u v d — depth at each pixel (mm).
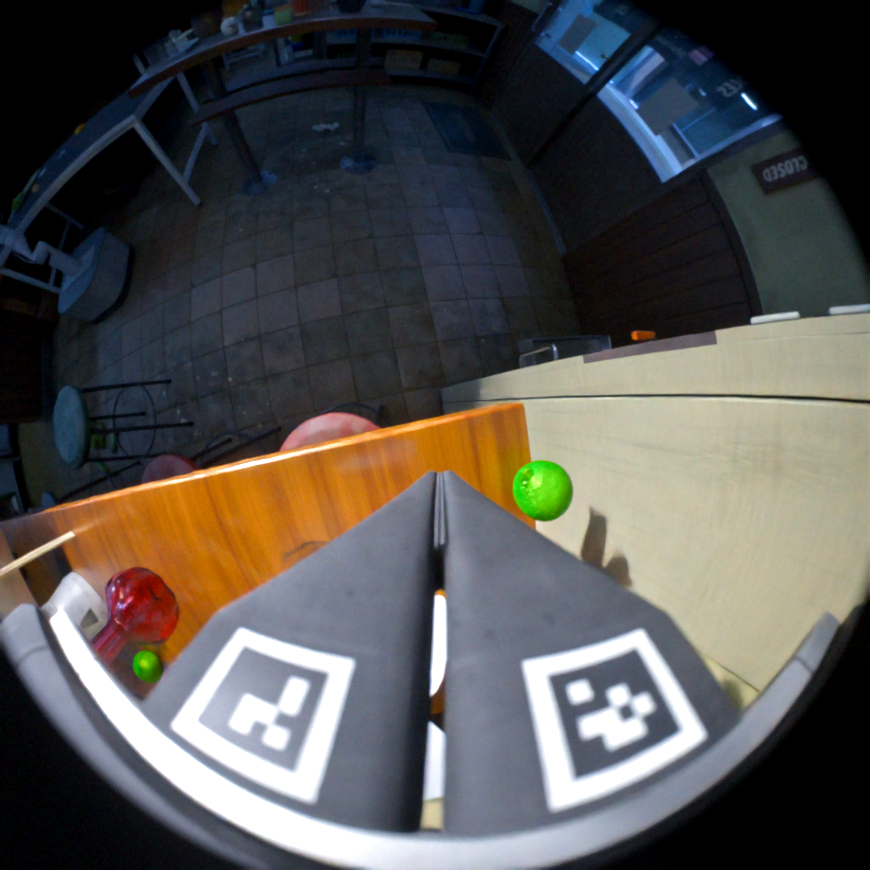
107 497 136
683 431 172
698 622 127
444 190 1050
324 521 191
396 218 1022
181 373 877
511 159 1104
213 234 821
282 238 919
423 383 1126
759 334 76
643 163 475
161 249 741
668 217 511
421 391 1127
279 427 997
